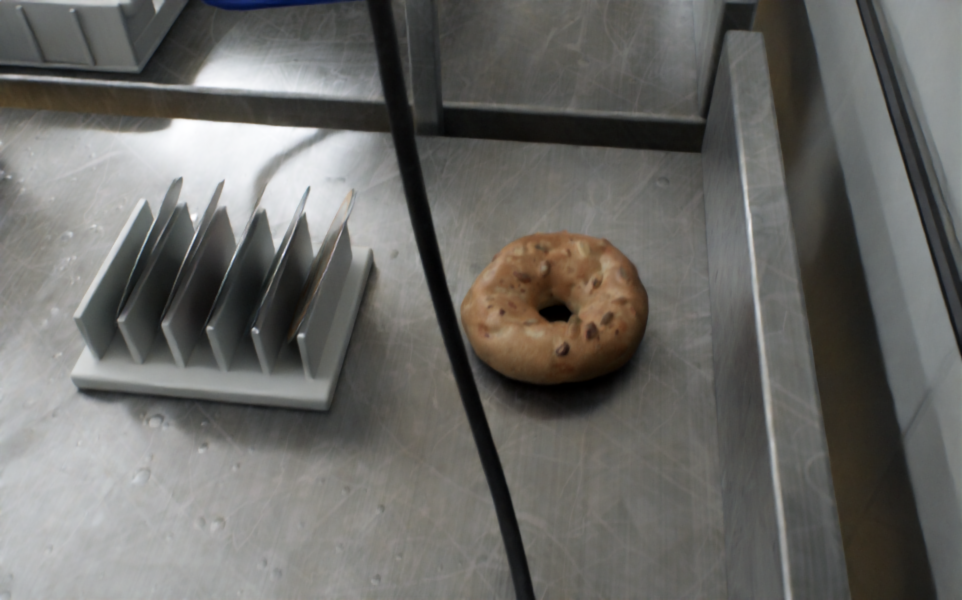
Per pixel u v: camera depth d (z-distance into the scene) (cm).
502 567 36.4
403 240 49.3
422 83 54.0
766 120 42.8
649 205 50.9
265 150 54.8
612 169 53.1
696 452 39.9
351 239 49.4
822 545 28.1
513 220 50.2
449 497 38.6
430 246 31.4
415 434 40.7
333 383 41.8
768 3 74.3
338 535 37.4
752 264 36.4
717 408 40.9
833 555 27.9
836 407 47.1
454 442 40.4
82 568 36.6
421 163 53.7
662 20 64.1
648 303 45.9
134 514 38.2
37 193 52.4
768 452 30.6
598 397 42.0
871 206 44.2
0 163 54.3
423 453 40.1
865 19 42.7
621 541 37.1
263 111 59.9
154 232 40.9
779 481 29.7
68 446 40.6
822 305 51.3
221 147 55.0
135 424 41.3
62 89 60.7
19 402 42.3
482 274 43.8
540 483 38.9
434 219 50.4
